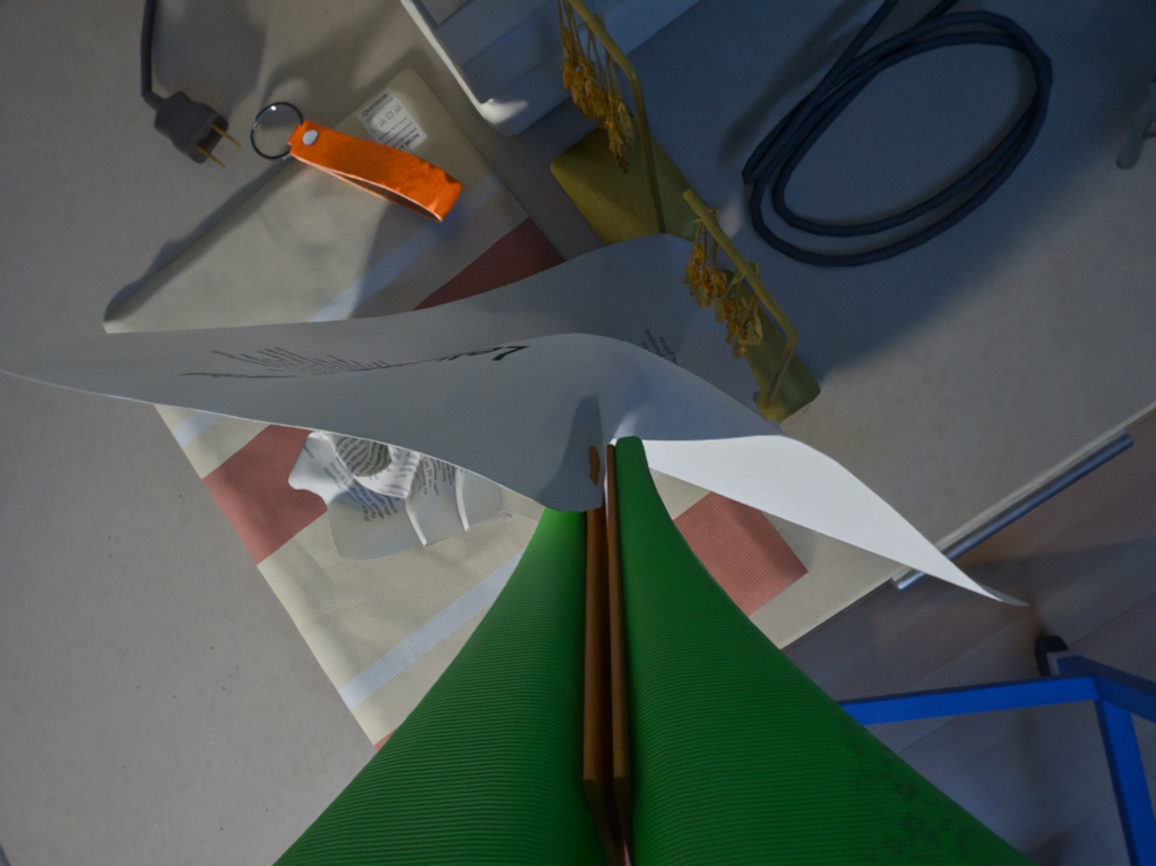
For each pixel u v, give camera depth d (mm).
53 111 445
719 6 387
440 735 67
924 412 355
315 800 385
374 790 64
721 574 361
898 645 1207
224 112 427
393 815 61
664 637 73
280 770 389
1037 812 1156
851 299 364
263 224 414
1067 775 1153
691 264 286
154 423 417
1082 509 1181
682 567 81
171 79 434
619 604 80
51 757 410
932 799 56
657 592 78
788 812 56
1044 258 352
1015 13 363
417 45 412
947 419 353
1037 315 350
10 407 433
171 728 401
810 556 357
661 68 389
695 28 388
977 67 364
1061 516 1185
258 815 389
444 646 379
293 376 158
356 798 64
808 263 367
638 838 61
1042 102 349
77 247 435
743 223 375
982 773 1172
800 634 356
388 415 103
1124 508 1172
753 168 360
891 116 369
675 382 133
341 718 386
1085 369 345
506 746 65
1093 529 1177
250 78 426
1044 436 346
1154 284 344
